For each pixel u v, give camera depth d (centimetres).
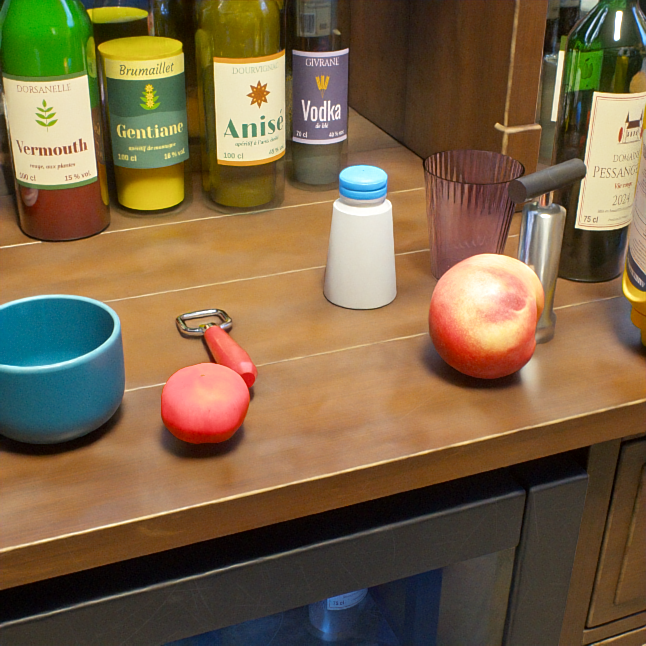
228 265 89.9
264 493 62.2
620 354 77.0
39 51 85.0
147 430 67.5
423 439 67.0
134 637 64.9
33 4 84.2
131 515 59.8
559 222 74.0
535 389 72.5
